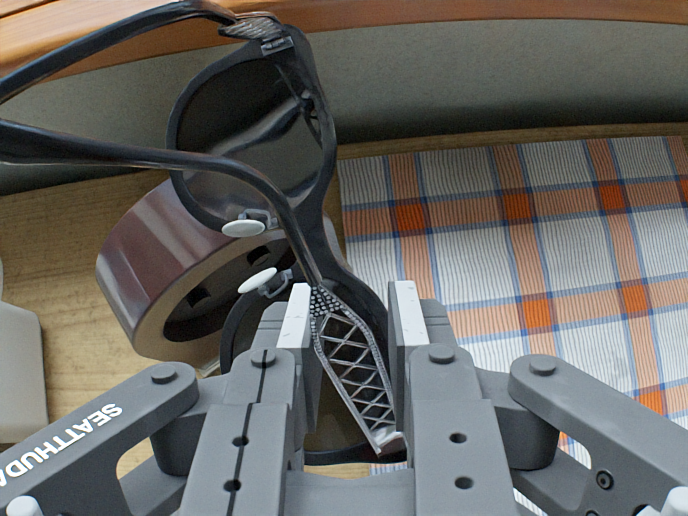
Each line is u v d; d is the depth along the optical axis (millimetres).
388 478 73
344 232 348
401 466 308
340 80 338
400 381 111
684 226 339
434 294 335
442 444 70
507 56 324
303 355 109
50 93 303
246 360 102
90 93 312
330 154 160
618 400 83
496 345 325
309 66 162
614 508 74
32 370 308
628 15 229
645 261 334
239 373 98
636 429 75
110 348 338
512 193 351
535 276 335
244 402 89
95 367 335
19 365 294
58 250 358
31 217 366
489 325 328
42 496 68
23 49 217
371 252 344
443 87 356
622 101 385
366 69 329
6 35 219
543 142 360
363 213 351
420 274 339
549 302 330
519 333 326
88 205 366
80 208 366
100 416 84
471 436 71
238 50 164
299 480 74
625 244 338
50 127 341
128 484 95
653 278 331
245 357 104
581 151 357
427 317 128
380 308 155
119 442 81
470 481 63
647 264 334
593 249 338
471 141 366
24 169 391
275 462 68
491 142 365
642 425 75
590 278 333
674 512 58
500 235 344
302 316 122
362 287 156
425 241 345
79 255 356
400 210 351
